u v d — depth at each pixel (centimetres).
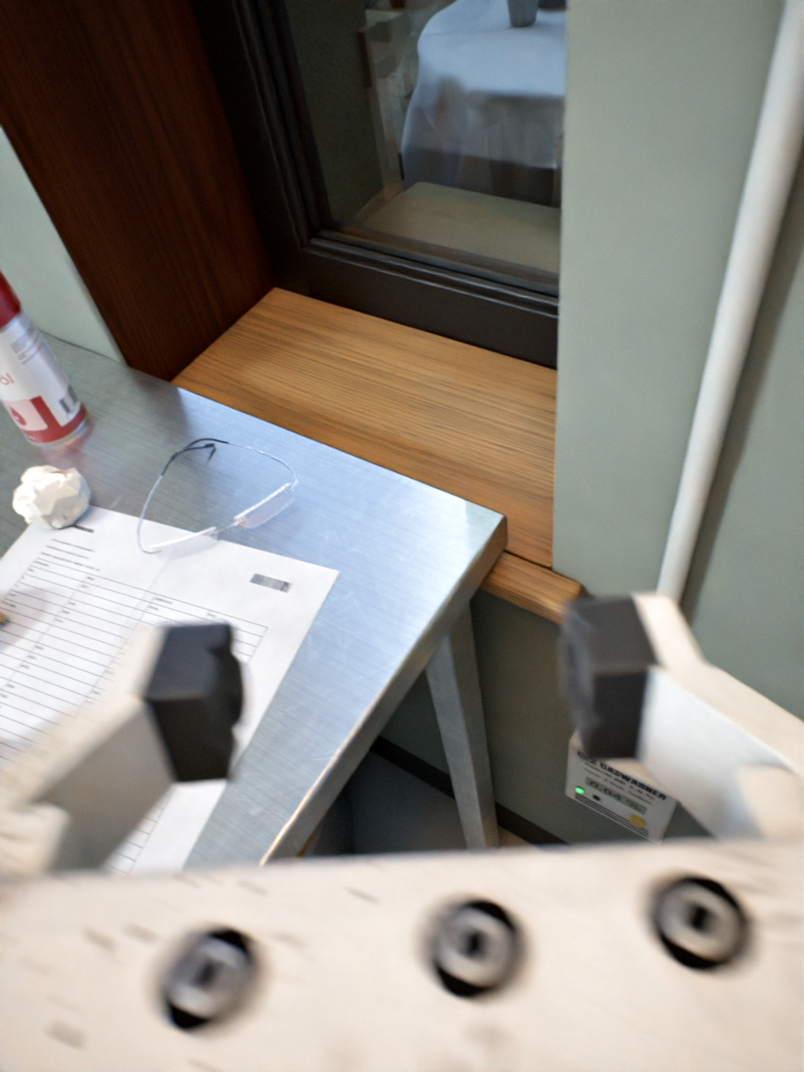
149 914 6.6
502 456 74.8
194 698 10.1
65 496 66.0
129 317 80.9
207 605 61.9
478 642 84.9
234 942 6.3
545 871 6.7
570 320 45.5
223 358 89.9
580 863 6.8
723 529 51.1
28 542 68.7
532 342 80.5
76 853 8.6
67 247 72.2
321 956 6.2
